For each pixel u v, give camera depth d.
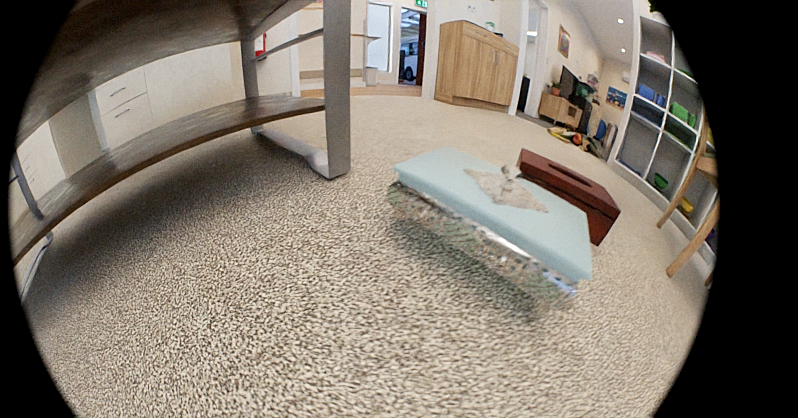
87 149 0.712
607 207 0.229
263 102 0.458
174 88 0.750
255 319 0.194
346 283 0.243
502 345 0.165
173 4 0.128
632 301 0.140
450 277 0.248
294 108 0.324
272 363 0.156
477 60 1.471
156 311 0.167
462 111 1.458
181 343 0.147
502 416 0.102
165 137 0.267
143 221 0.310
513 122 1.442
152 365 0.110
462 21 1.218
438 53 1.661
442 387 0.140
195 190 0.416
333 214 0.352
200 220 0.326
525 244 0.172
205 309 0.191
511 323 0.185
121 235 0.264
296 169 0.492
